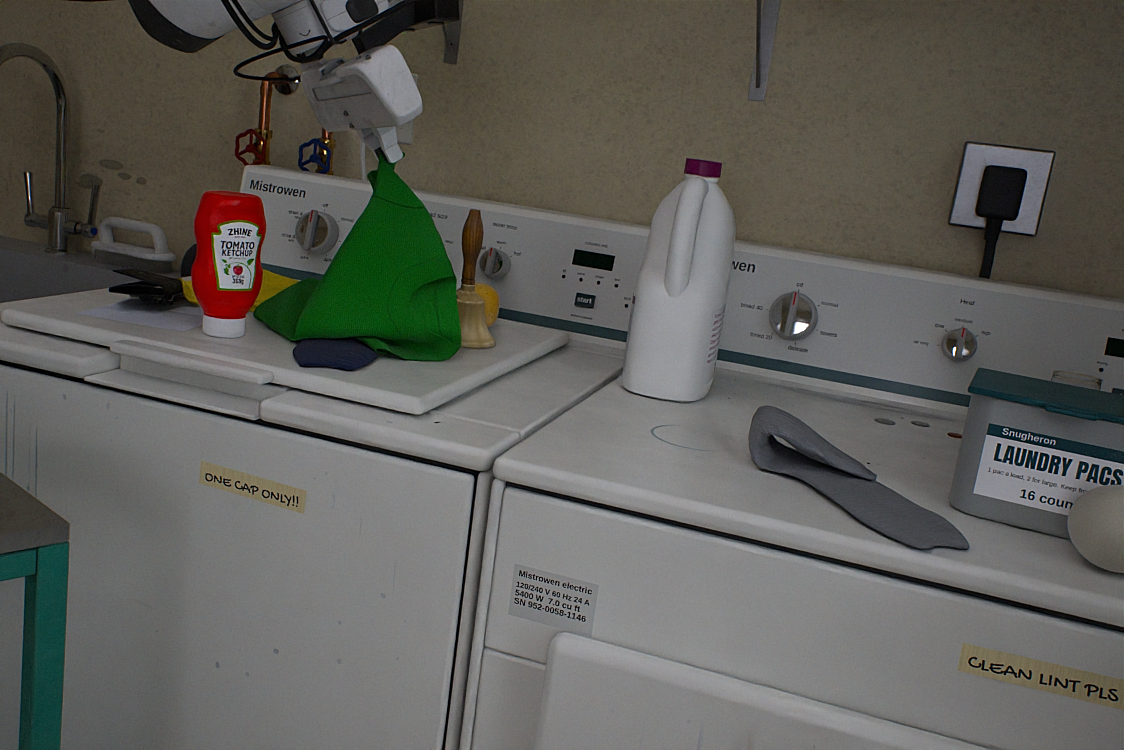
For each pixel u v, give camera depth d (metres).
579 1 1.736
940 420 1.373
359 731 1.109
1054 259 1.586
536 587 1.008
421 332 1.229
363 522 1.066
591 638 0.999
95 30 2.024
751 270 1.511
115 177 2.066
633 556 0.973
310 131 1.923
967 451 1.004
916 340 1.446
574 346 1.528
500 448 1.037
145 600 1.167
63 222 2.037
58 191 2.031
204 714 1.168
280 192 1.720
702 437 1.151
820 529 0.919
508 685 1.035
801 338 1.479
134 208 2.064
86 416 1.150
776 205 1.694
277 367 1.123
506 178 1.824
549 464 0.994
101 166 2.071
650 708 0.955
